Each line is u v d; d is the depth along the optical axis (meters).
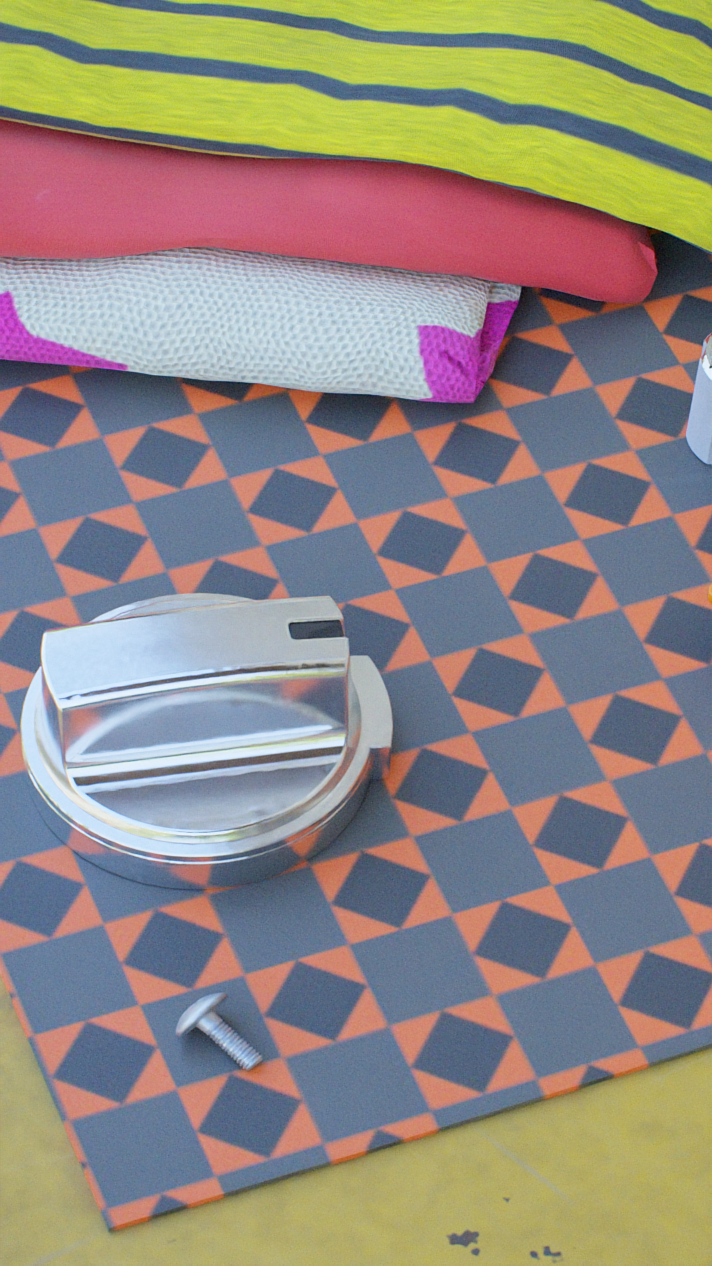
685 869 0.567
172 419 0.624
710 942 0.558
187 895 0.559
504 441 0.625
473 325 0.625
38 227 0.619
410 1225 0.524
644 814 0.573
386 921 0.557
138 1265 0.517
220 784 0.555
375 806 0.572
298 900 0.559
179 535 0.607
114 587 0.599
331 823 0.560
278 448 0.621
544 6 0.652
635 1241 0.524
